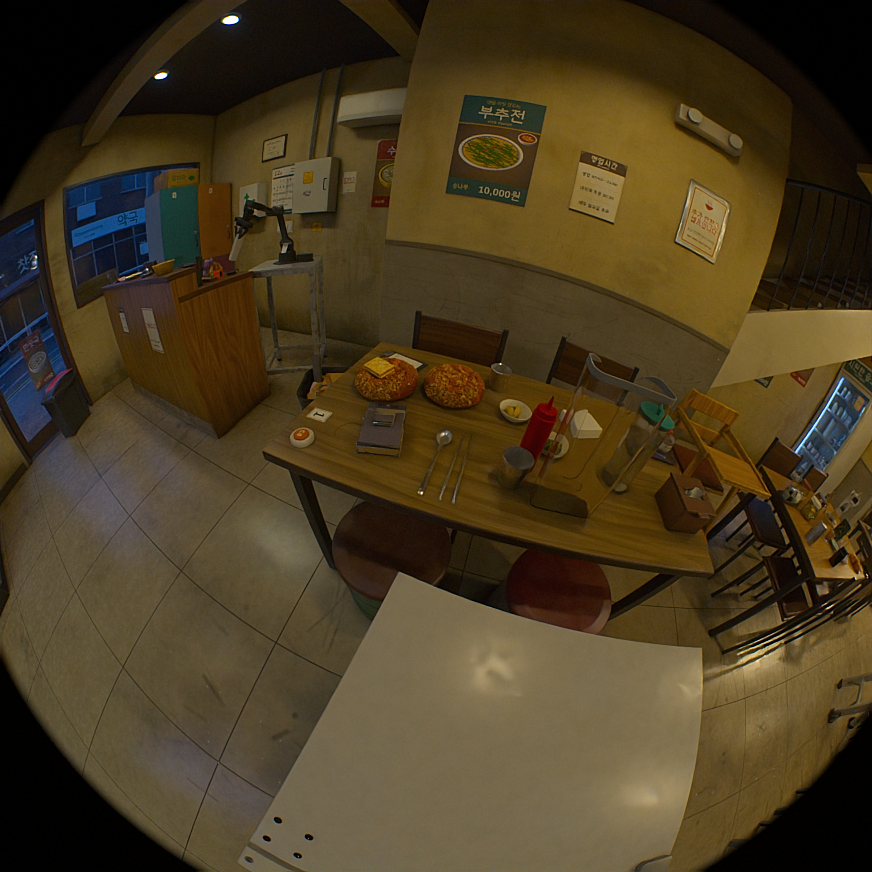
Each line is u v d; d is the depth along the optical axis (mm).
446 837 84
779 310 796
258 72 719
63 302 725
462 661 248
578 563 786
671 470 776
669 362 1186
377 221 1924
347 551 720
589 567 777
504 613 297
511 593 706
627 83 445
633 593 718
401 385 797
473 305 1321
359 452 639
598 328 1216
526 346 1378
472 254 1165
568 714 200
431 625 277
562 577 745
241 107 1148
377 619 272
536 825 92
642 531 577
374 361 810
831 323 601
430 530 819
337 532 766
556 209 949
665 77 338
